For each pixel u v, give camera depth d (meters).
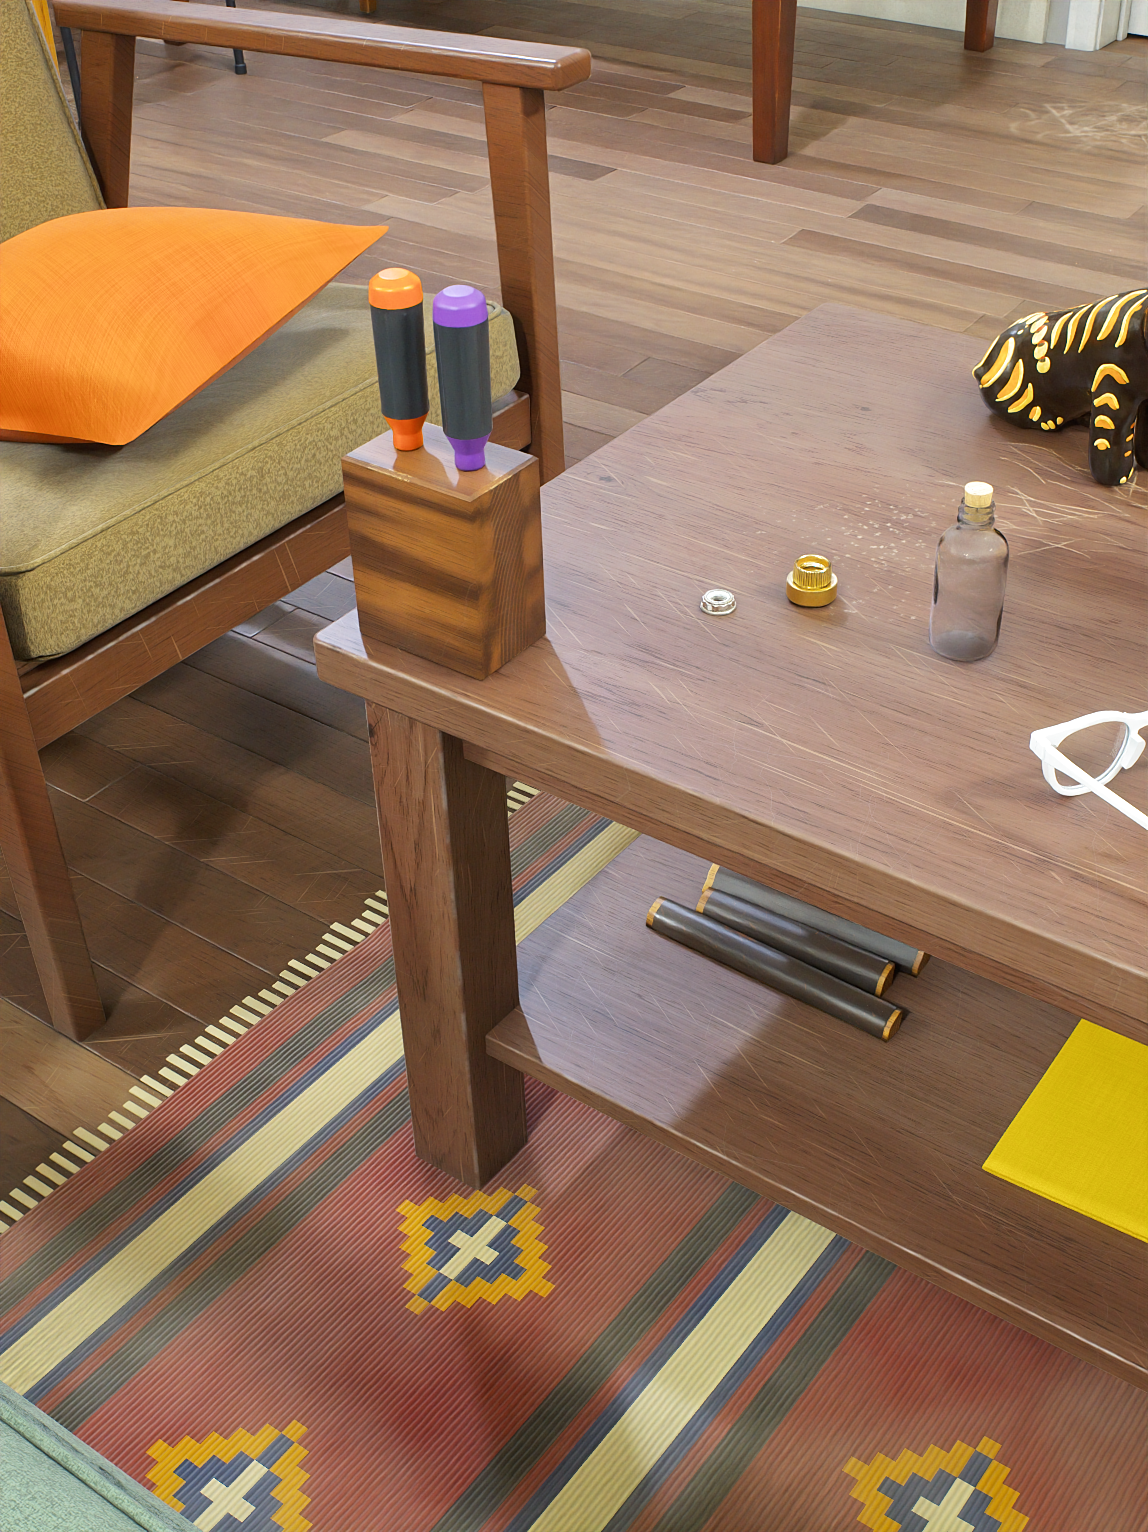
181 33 1.765
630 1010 1.308
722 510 1.235
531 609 1.097
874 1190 1.172
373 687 1.111
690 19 3.838
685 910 1.366
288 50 1.695
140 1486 0.718
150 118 3.421
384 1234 1.330
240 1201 1.358
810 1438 1.187
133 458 1.439
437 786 1.154
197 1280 1.302
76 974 1.472
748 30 3.761
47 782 1.784
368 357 1.574
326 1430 1.203
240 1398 1.224
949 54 3.590
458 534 1.032
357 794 1.754
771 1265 1.298
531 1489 1.165
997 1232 1.143
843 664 1.084
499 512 1.039
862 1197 1.168
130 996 1.542
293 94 3.509
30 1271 1.312
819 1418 1.199
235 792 1.762
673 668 1.086
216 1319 1.275
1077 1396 1.206
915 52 3.607
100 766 1.802
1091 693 1.053
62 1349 1.259
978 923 0.915
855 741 1.023
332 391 1.532
